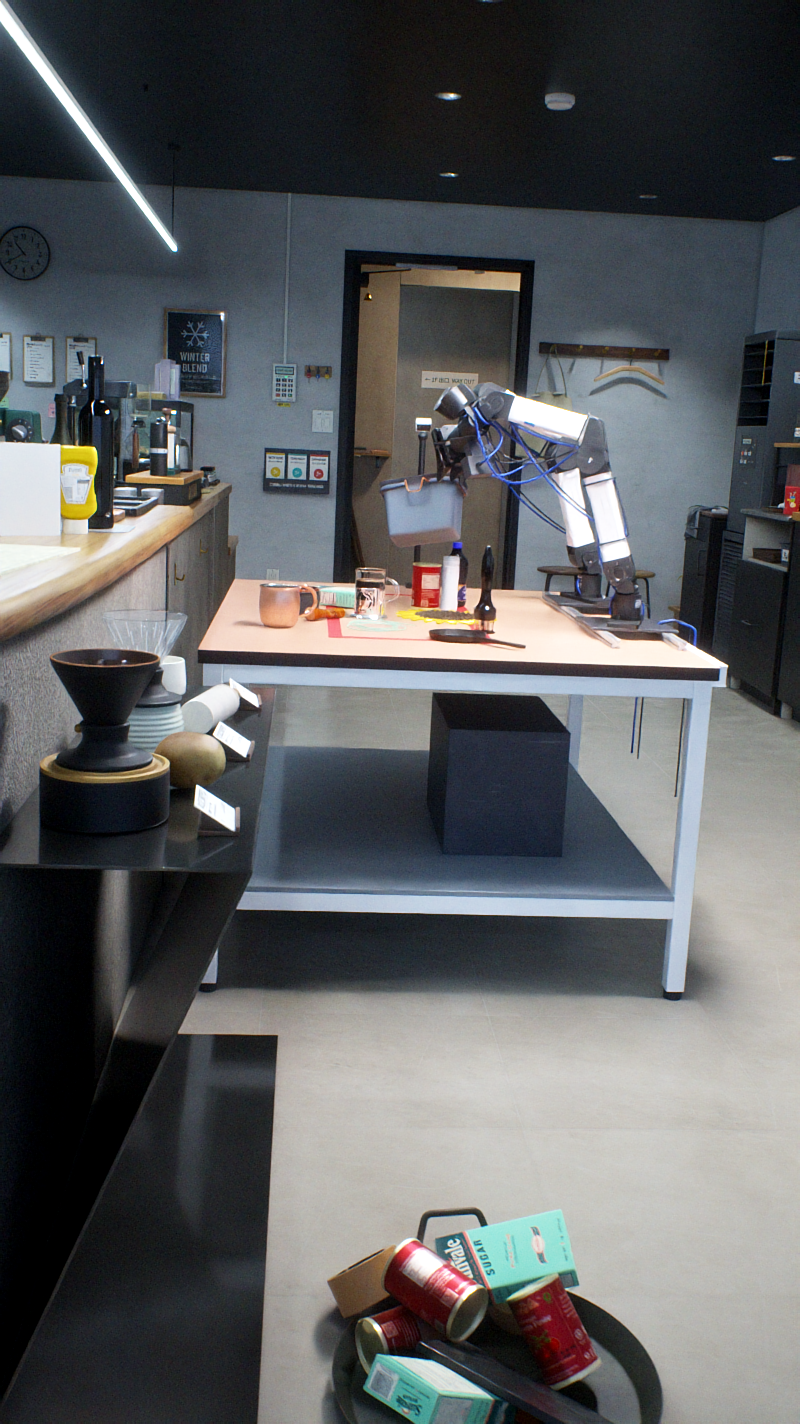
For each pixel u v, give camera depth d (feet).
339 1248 6.374
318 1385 5.451
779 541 21.556
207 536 16.513
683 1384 5.559
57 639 6.086
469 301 32.862
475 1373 4.973
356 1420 5.255
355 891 9.112
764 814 14.402
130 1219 6.500
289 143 20.039
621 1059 8.481
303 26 14.219
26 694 5.438
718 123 17.562
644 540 25.906
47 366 24.510
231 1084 7.886
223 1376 5.455
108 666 4.981
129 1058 6.400
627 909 9.264
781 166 20.000
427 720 18.366
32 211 23.999
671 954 9.351
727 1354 5.757
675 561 26.027
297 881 9.199
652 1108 7.871
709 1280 6.264
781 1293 6.193
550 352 25.041
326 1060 8.277
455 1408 4.675
